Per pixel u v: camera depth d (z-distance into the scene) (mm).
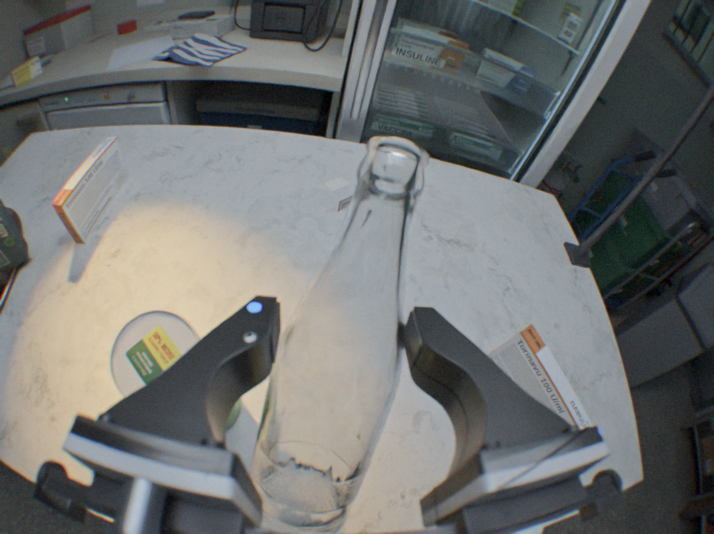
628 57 843
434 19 888
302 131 867
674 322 1002
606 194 1390
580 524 874
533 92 733
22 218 363
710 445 932
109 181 411
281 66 624
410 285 455
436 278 472
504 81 714
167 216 438
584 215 1547
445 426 344
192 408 67
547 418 75
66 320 304
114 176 422
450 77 652
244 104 782
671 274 1796
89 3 677
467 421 89
